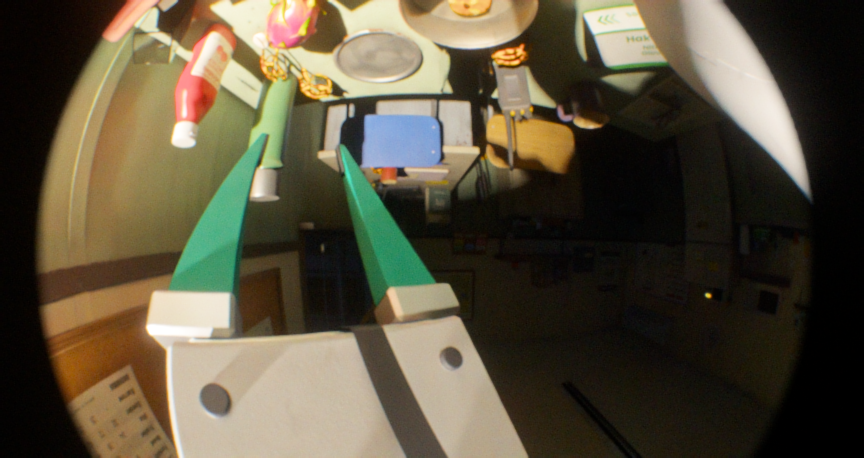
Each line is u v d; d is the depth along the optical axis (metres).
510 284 2.708
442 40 0.250
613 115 0.452
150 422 0.123
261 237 0.579
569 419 1.318
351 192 0.107
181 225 0.290
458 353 0.055
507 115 0.371
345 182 0.116
